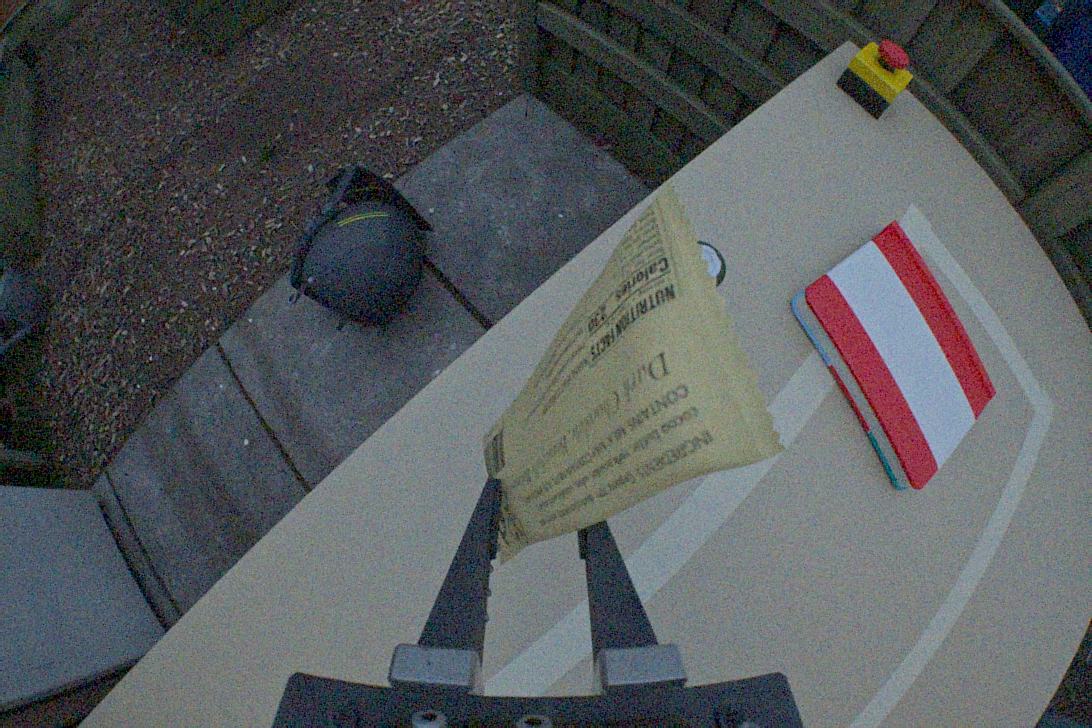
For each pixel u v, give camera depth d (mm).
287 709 69
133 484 1042
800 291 362
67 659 552
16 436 1065
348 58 1383
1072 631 258
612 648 97
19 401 1114
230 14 1321
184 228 1233
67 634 599
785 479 327
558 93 1235
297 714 68
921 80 436
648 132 1085
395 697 75
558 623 307
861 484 324
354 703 72
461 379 350
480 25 1404
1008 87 330
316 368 1111
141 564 987
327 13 1465
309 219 1216
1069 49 319
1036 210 379
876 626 294
